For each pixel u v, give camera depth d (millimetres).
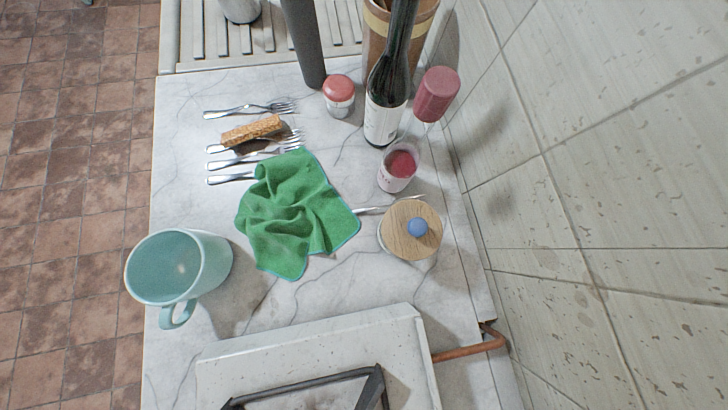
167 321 256
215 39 456
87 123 1316
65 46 1437
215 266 285
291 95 418
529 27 212
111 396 1005
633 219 158
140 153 1287
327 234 356
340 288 340
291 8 281
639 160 150
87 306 1085
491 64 268
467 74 317
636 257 160
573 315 217
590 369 209
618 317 178
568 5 176
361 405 217
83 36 1462
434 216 257
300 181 363
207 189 367
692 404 144
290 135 397
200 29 452
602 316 190
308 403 237
